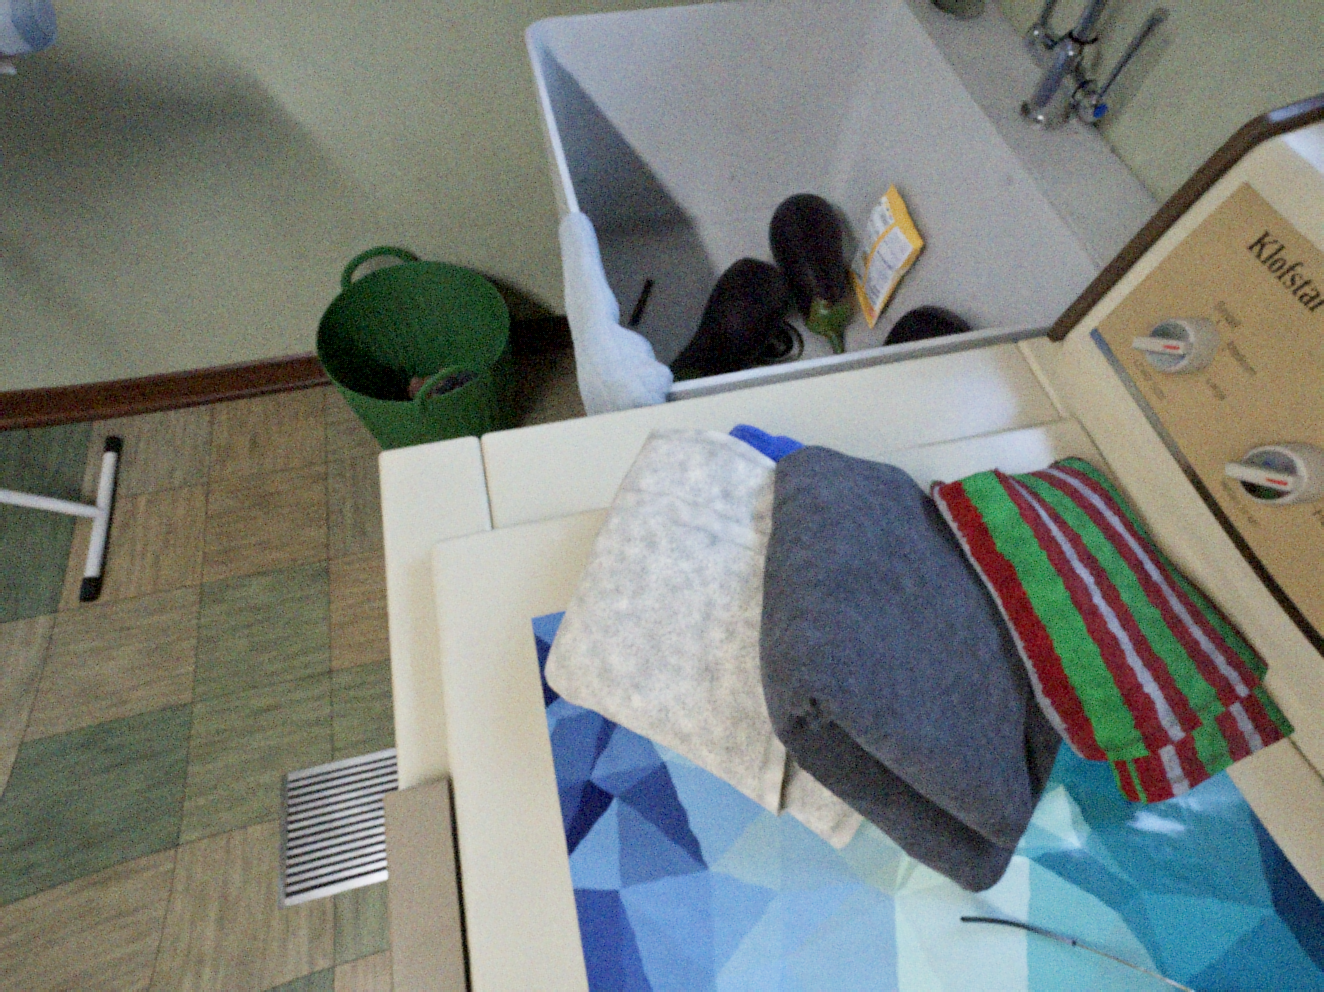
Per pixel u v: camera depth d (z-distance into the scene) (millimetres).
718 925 393
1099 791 434
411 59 1202
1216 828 428
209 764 1303
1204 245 517
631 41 969
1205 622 451
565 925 391
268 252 1425
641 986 378
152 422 1645
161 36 1117
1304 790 443
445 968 377
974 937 395
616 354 656
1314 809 439
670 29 969
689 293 1136
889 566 404
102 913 1201
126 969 1169
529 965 381
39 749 1312
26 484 1558
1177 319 513
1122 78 768
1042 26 845
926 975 386
